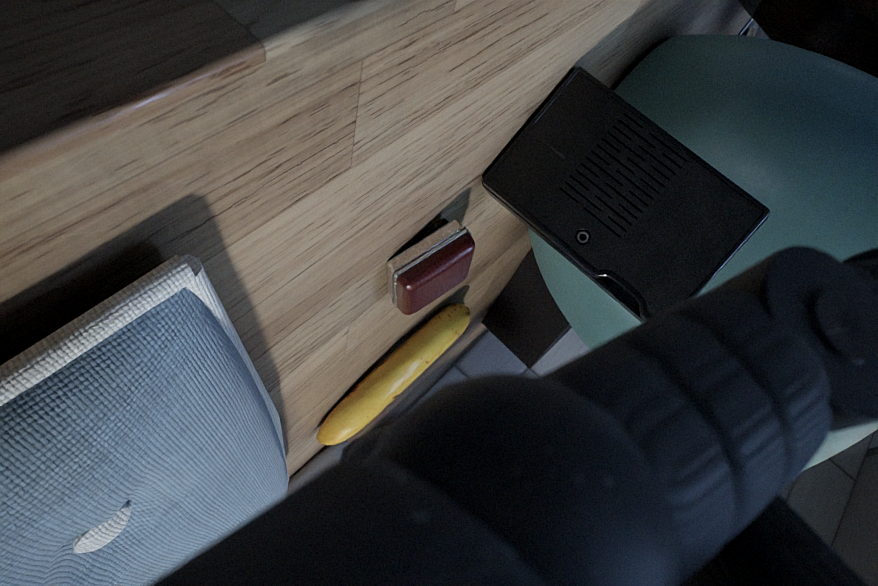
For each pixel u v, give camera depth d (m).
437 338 0.420
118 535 0.158
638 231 0.279
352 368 0.365
